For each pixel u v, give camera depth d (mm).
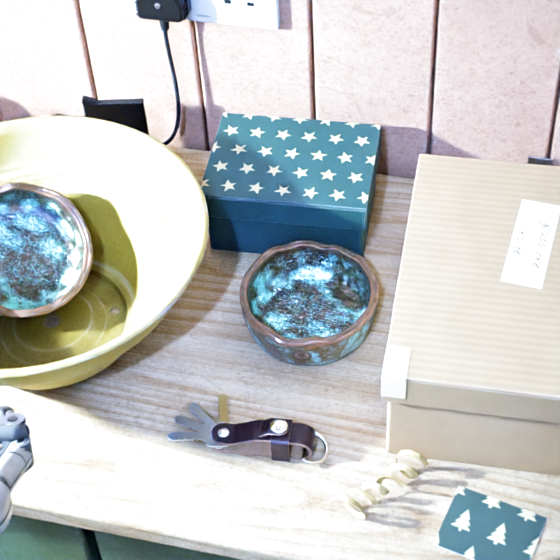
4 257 1195
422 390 1003
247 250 1252
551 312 1035
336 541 1030
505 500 1049
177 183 1161
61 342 1175
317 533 1036
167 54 1251
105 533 1097
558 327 1024
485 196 1131
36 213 1213
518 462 1059
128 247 1217
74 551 1137
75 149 1220
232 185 1204
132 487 1074
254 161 1226
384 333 1177
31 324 1192
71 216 1194
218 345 1176
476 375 994
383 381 1003
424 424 1044
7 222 1204
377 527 1037
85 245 1185
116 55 1302
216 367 1159
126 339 1018
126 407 1132
